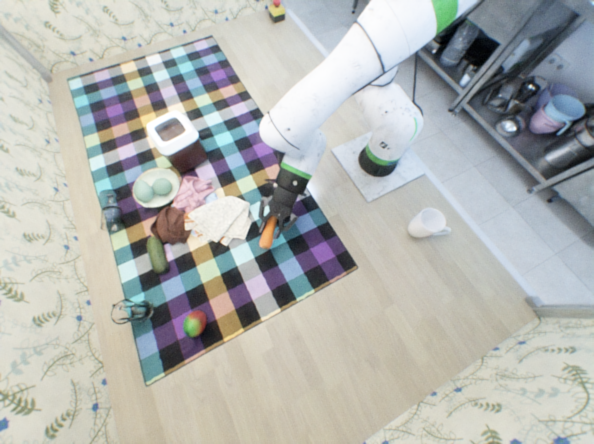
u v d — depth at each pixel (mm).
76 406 544
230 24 1238
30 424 450
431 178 901
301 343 687
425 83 2218
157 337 690
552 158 1677
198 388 645
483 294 742
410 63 2320
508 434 430
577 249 1630
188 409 628
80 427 531
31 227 650
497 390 536
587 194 1500
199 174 897
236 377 655
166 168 834
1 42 898
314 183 886
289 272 762
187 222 771
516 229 1682
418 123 665
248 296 734
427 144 1955
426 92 2175
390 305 728
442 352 681
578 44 1712
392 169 865
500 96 1796
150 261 732
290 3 2678
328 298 734
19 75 909
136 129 975
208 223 779
